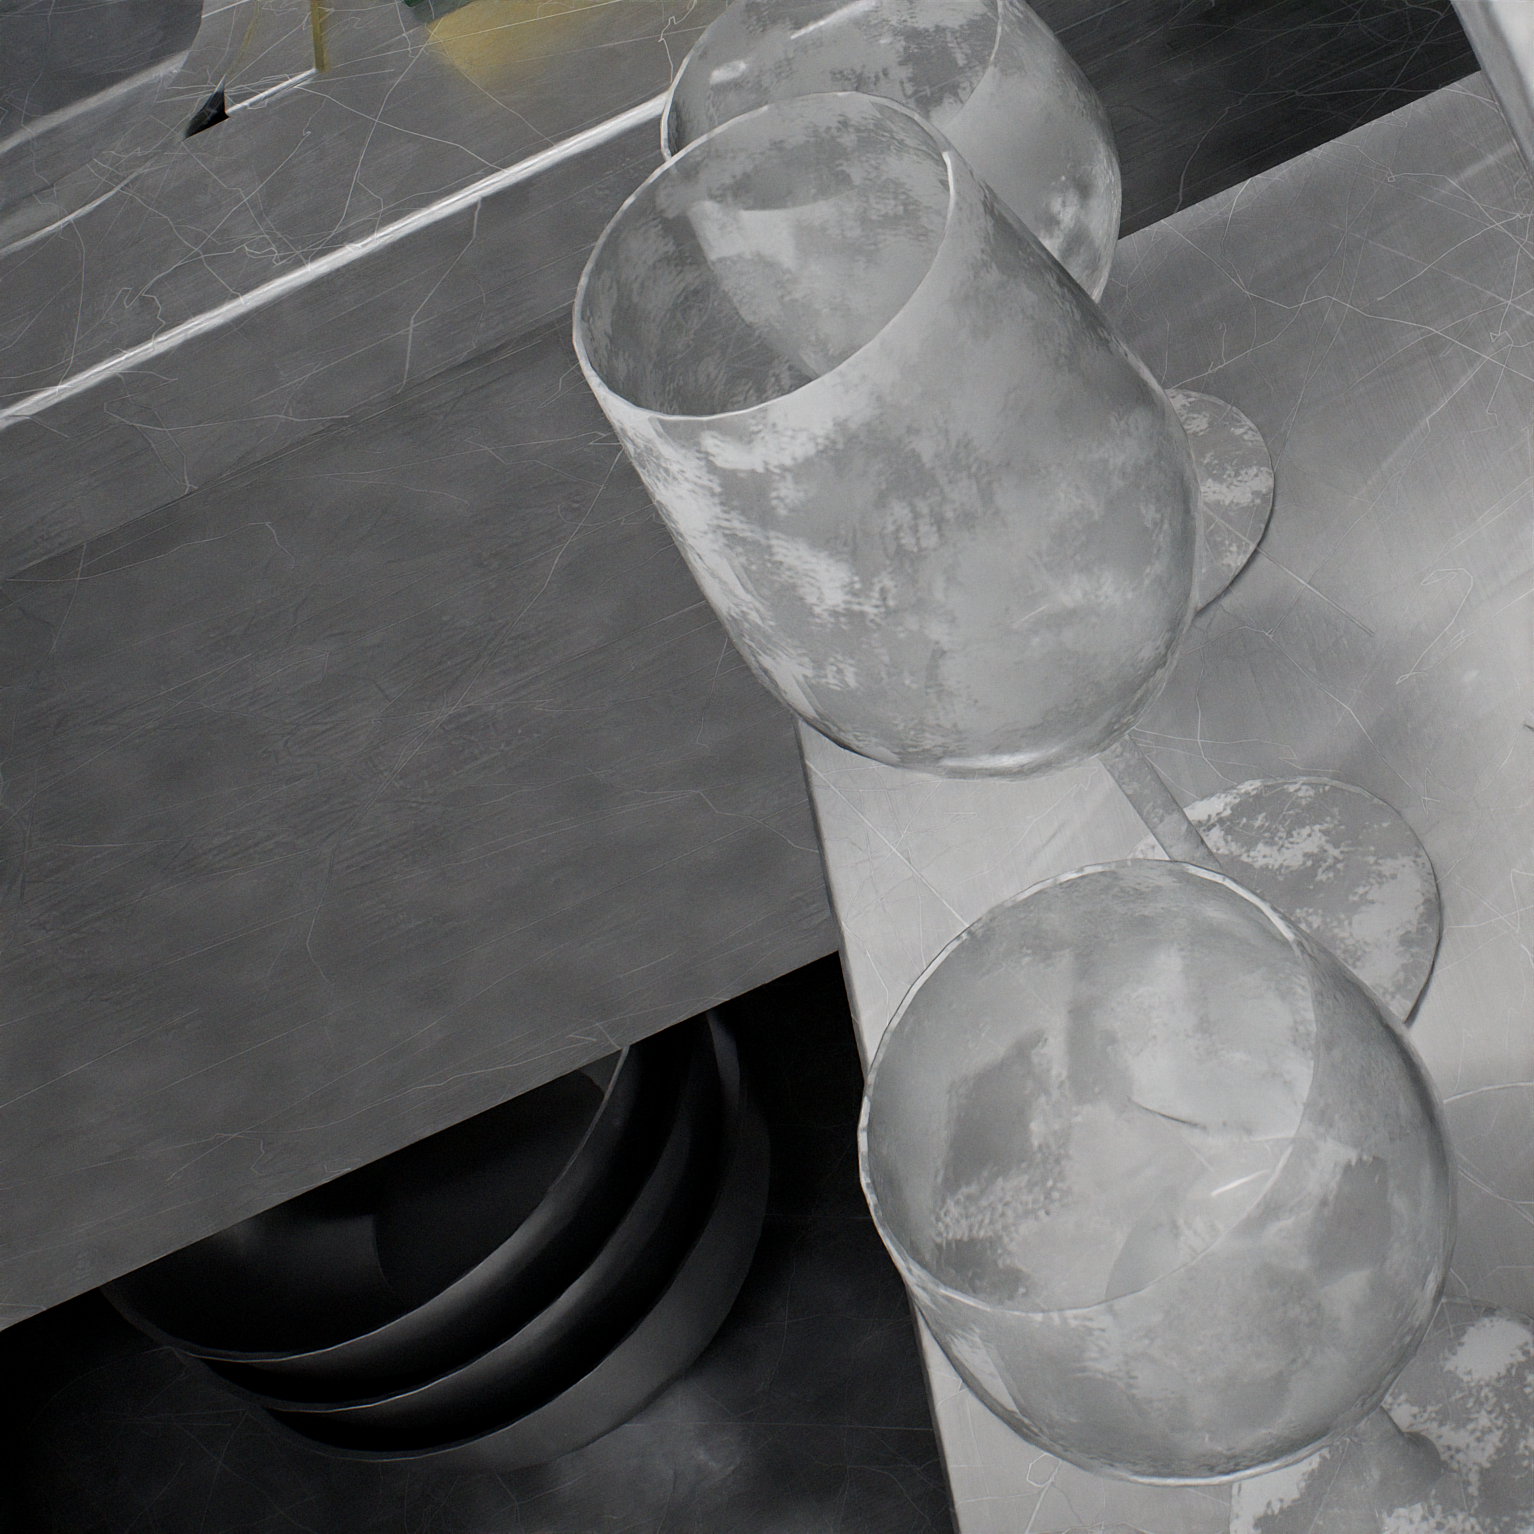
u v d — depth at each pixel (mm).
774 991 1553
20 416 822
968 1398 624
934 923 694
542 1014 1049
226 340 821
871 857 710
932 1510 1365
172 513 891
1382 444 731
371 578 921
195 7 1446
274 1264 1409
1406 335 748
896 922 697
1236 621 715
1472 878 655
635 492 923
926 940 692
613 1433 1439
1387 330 751
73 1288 1081
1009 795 707
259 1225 1420
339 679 942
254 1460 1495
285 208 833
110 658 918
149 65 1458
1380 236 769
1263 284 773
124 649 917
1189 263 785
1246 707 700
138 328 824
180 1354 1347
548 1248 1301
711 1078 1383
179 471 843
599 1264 1315
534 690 961
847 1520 1376
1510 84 423
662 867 1020
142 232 847
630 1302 1345
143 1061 1021
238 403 834
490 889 1009
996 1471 613
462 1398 1322
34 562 851
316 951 1008
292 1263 1412
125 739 938
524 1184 1426
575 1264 1325
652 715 978
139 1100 1032
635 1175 1339
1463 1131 622
